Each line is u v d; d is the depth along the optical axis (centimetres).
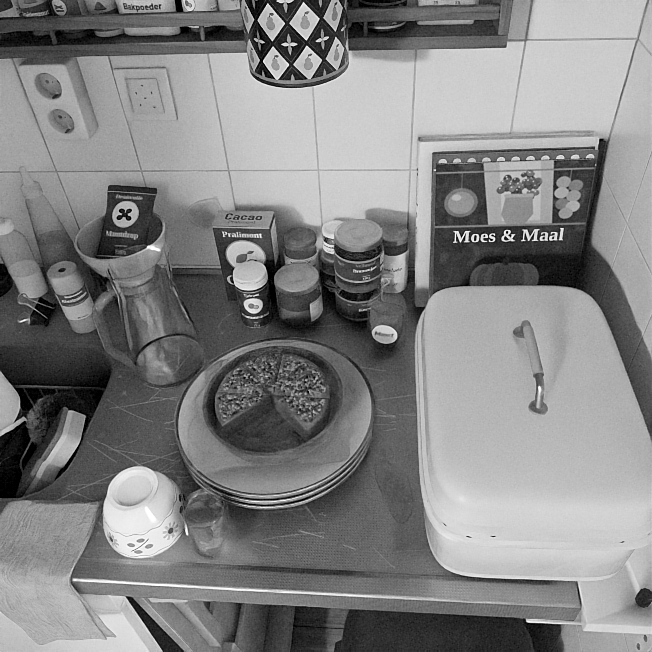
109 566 73.9
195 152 98.8
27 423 96.1
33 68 86.8
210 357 99.5
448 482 61.9
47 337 104.7
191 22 76.8
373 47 77.3
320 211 105.0
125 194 99.4
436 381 71.2
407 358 97.4
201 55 87.9
